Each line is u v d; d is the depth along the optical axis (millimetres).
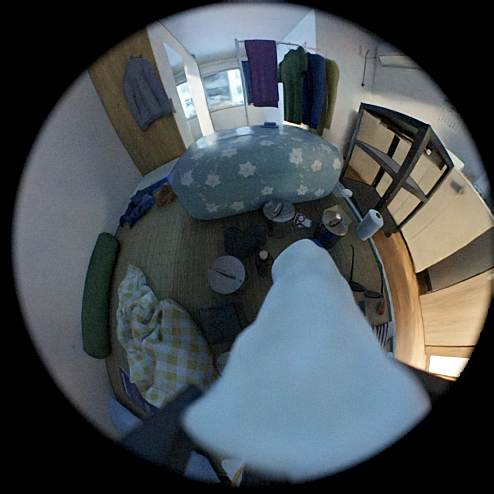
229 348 189
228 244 328
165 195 483
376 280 253
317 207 400
